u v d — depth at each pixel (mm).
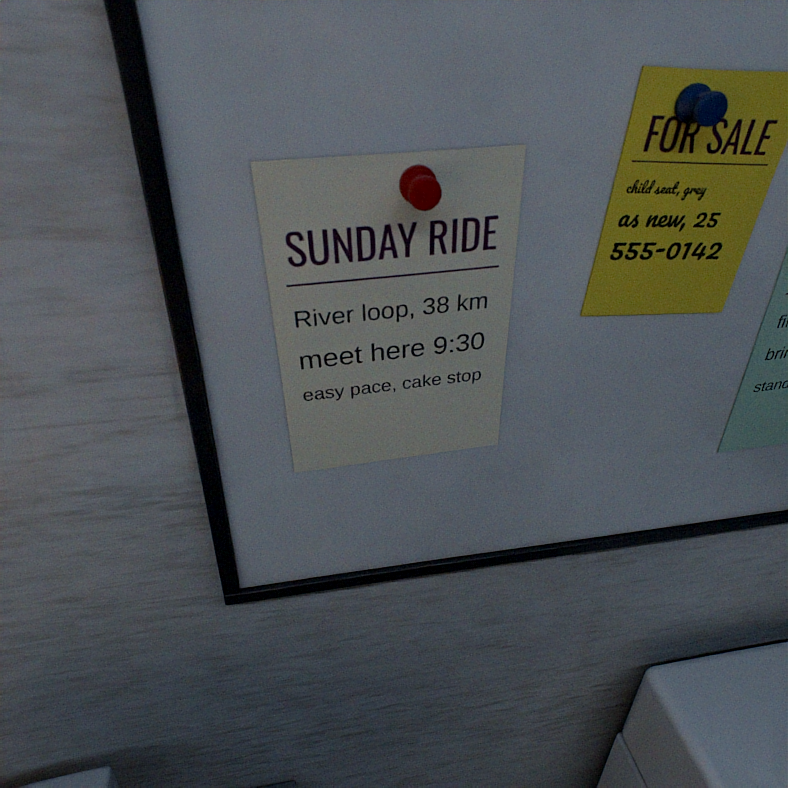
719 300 445
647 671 666
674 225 405
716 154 384
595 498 535
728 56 356
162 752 634
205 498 447
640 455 517
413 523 508
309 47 313
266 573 506
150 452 439
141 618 525
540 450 492
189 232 350
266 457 443
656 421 500
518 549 550
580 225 394
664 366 470
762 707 630
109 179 340
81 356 391
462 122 346
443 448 469
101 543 474
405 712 682
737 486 564
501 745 764
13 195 335
